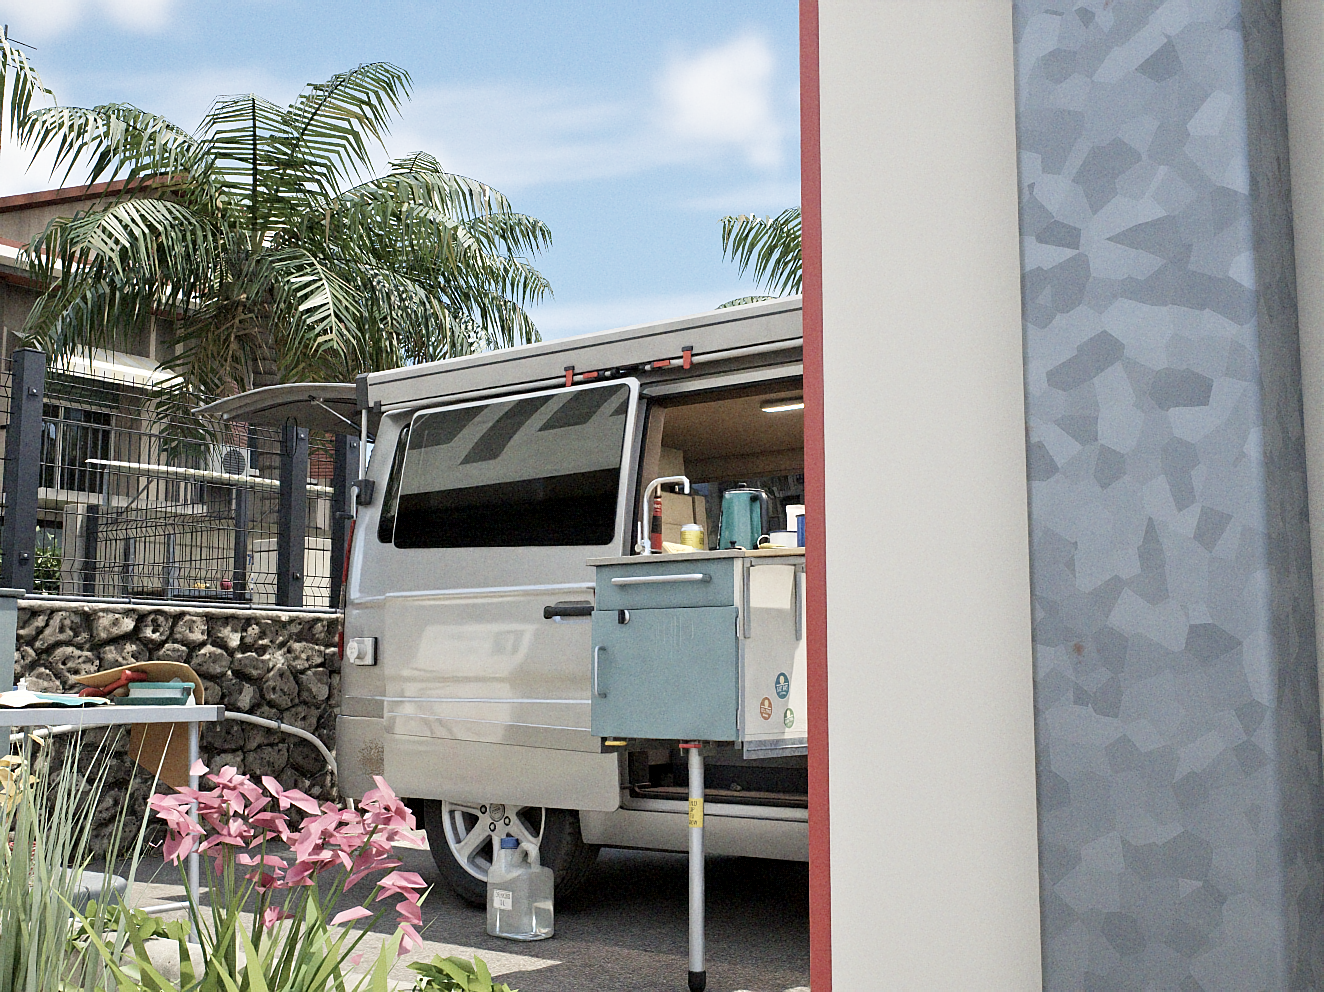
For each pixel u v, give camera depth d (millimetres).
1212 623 463
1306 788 471
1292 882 449
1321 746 491
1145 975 465
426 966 1142
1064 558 494
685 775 4654
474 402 5005
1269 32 507
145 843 6296
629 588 3680
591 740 4399
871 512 610
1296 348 504
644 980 3690
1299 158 519
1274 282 487
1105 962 473
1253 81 484
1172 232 483
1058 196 509
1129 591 480
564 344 4809
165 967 1299
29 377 6151
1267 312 476
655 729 3565
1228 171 474
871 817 596
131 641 6355
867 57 634
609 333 4694
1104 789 478
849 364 624
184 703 3273
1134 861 470
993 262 588
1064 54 513
